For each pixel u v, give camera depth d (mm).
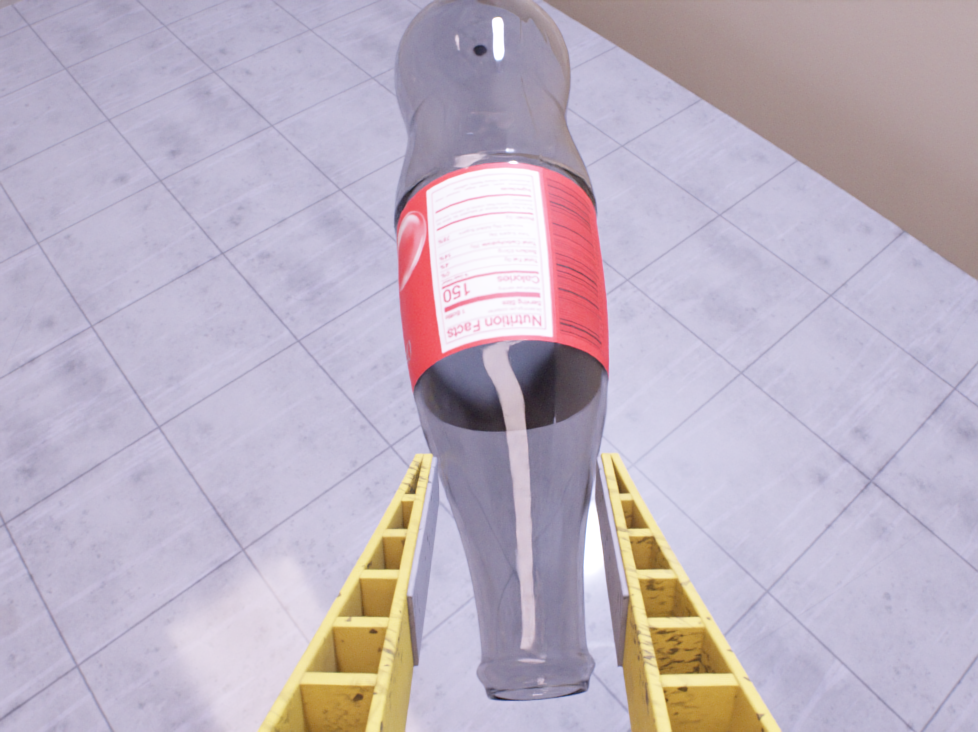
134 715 426
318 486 511
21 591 465
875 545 491
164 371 562
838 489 514
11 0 1069
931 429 541
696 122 734
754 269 627
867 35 675
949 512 504
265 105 742
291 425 537
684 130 727
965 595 471
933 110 662
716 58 831
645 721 115
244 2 851
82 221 650
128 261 624
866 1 659
